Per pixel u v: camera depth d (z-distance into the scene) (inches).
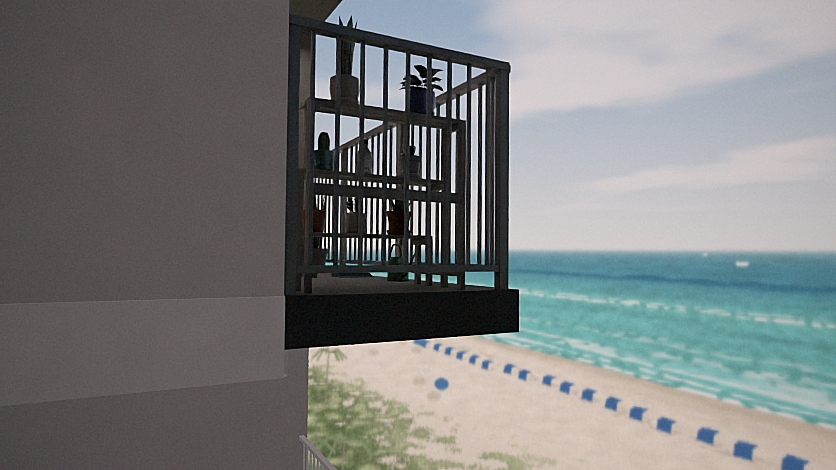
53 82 66.66
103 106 69.14
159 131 72.15
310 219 82.57
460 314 93.98
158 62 72.32
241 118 77.26
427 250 92.18
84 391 66.68
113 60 69.81
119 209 69.69
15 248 64.41
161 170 72.14
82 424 67.15
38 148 65.75
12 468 63.72
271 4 79.74
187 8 74.22
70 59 67.57
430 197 92.73
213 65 75.64
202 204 74.47
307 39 218.89
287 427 210.90
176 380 71.62
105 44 69.43
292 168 80.90
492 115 104.68
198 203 74.23
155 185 71.75
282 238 79.59
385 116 89.07
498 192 99.63
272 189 79.09
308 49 218.98
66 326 65.97
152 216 71.48
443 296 92.44
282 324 78.48
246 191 77.32
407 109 91.06
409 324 89.19
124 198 69.99
